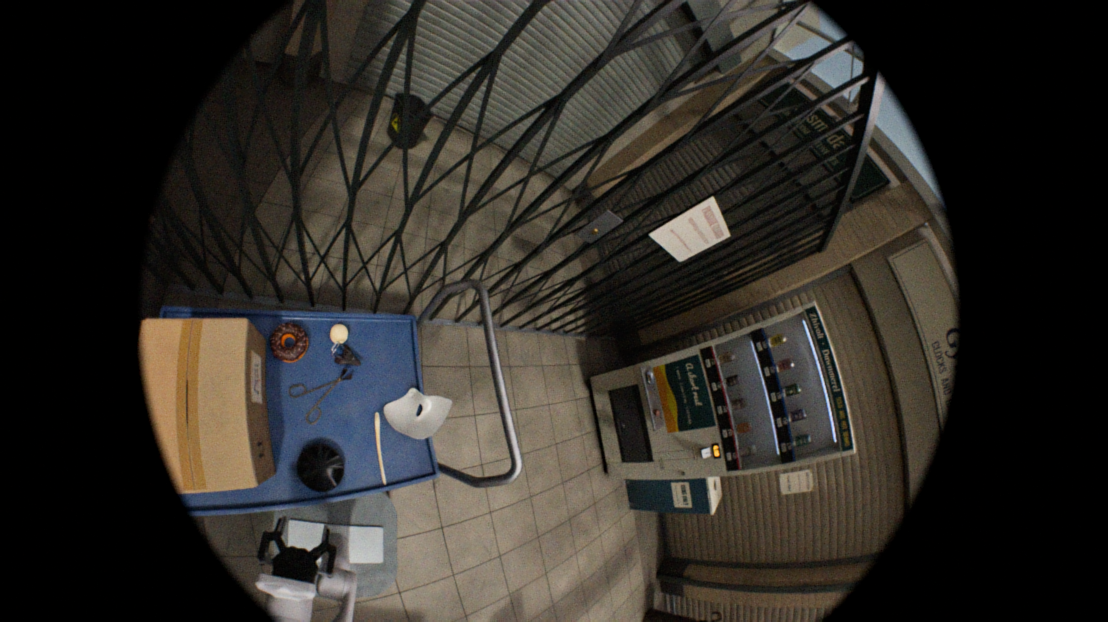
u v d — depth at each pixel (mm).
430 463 602
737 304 1849
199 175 540
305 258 666
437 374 1344
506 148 2695
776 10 908
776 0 810
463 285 577
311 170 1108
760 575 1158
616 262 3115
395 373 639
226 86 139
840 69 799
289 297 896
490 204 2203
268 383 389
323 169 1173
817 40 812
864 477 879
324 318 542
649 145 2616
